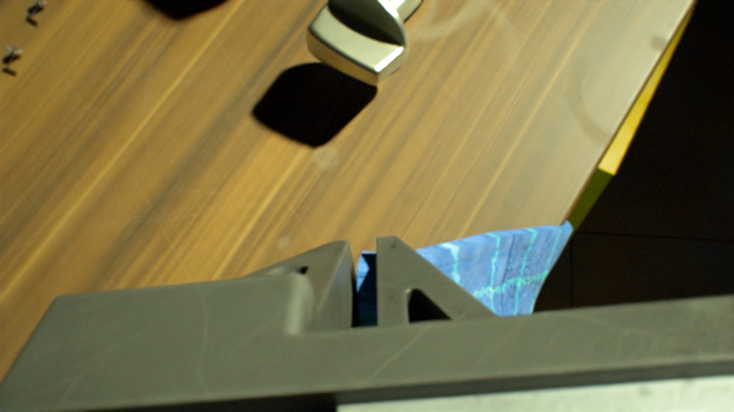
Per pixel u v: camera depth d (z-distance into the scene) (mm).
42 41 272
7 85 267
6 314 232
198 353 53
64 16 275
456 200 224
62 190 247
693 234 1217
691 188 1246
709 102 1300
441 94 239
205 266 229
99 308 60
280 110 246
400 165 232
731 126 1277
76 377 52
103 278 232
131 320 58
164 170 244
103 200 243
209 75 255
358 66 212
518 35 243
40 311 231
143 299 60
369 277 100
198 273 228
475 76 240
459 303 88
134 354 54
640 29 237
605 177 511
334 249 99
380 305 90
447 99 238
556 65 237
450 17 249
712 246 1205
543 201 220
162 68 259
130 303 60
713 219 1221
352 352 51
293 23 258
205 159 243
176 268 230
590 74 234
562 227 210
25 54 271
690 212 1231
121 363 53
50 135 256
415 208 225
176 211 237
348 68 216
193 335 55
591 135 226
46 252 239
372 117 239
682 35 1356
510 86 236
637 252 1220
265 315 56
